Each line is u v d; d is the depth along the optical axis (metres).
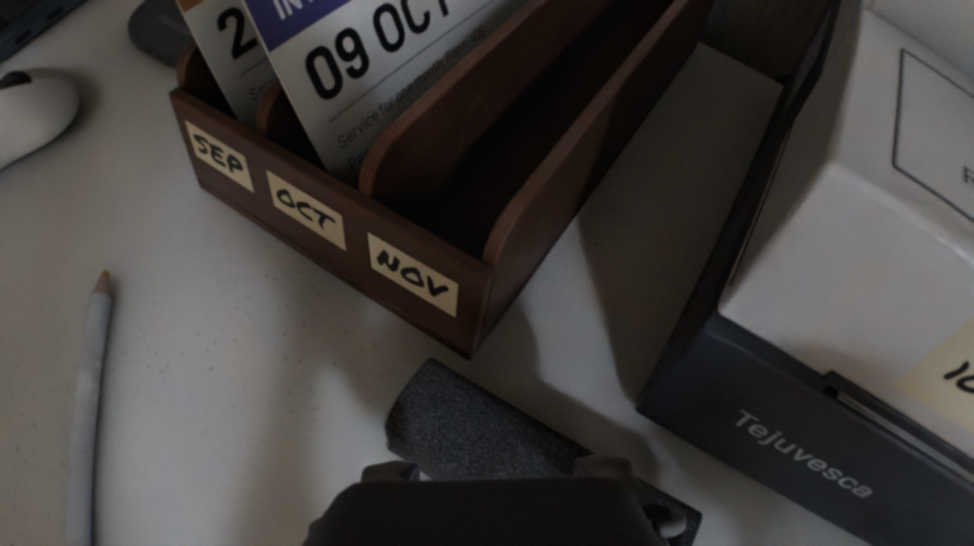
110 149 0.235
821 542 0.181
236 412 0.183
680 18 0.226
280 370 0.193
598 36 0.297
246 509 0.167
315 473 0.176
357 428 0.186
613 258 0.236
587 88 0.283
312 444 0.181
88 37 0.278
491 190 0.239
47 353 0.181
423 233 0.168
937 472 0.134
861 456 0.147
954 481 0.132
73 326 0.189
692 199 0.259
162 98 0.256
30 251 0.202
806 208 0.108
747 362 0.148
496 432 0.163
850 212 0.103
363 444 0.184
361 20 0.188
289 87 0.173
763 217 0.142
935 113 0.117
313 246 0.207
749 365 0.148
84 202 0.219
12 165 0.224
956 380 0.111
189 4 0.173
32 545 0.145
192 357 0.191
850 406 0.140
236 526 0.163
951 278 0.098
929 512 0.146
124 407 0.177
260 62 0.201
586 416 0.198
